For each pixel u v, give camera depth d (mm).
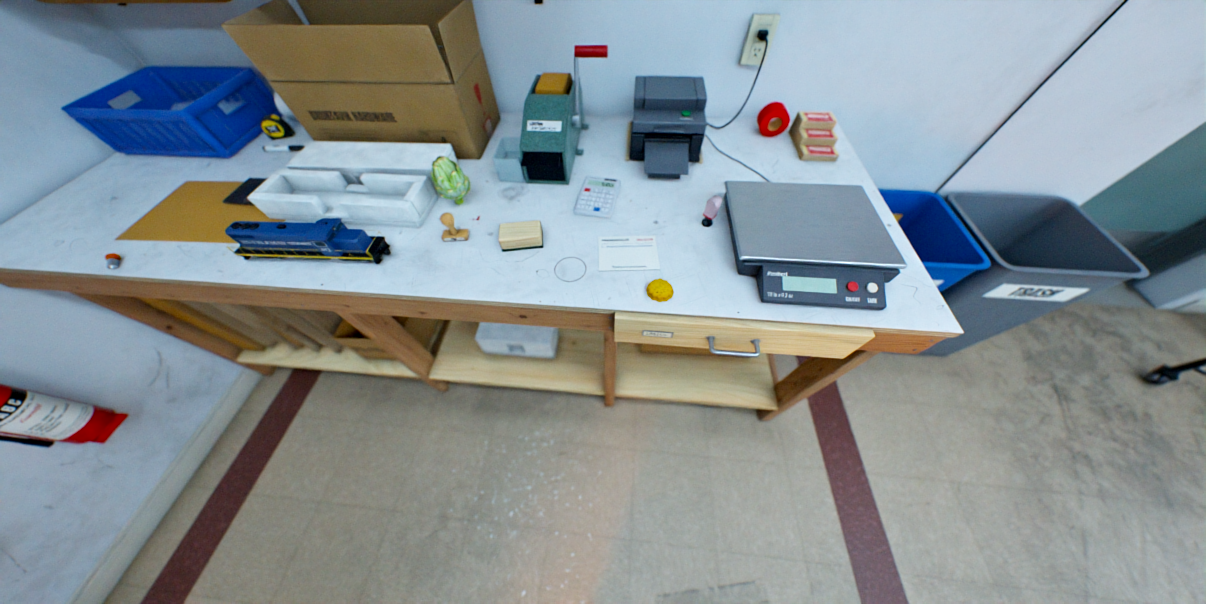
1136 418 1373
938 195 1215
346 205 803
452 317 800
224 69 1097
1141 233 1606
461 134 944
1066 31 851
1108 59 889
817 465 1307
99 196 957
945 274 1072
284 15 912
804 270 674
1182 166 1334
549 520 1228
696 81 941
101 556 1127
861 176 913
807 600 1084
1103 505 1208
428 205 869
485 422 1437
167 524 1255
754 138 1035
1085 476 1261
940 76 957
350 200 805
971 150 1119
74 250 832
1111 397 1424
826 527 1193
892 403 1435
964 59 919
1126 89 939
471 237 820
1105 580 1092
